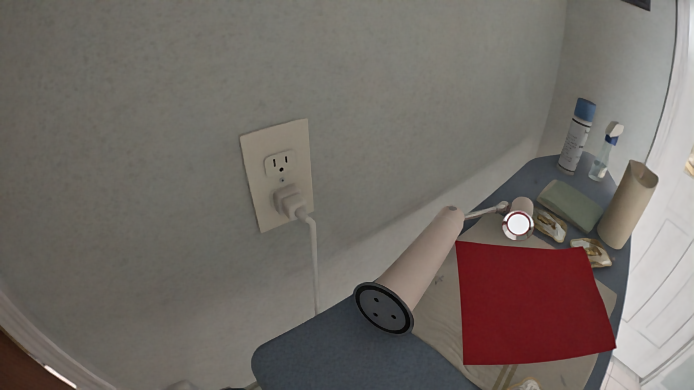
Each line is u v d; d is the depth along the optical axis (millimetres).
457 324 297
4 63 68
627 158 621
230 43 184
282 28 202
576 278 322
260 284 327
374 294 279
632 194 306
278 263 329
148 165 186
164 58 159
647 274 588
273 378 246
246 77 206
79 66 118
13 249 112
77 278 169
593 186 552
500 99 512
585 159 692
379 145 341
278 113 240
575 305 282
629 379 549
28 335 121
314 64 237
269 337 397
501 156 665
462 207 630
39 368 127
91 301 186
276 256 321
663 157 472
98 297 191
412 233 516
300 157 271
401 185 413
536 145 931
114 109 150
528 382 202
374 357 270
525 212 378
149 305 236
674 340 368
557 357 225
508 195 529
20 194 111
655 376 393
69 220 151
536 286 326
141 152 178
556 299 299
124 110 156
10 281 110
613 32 512
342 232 377
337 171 318
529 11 448
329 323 310
